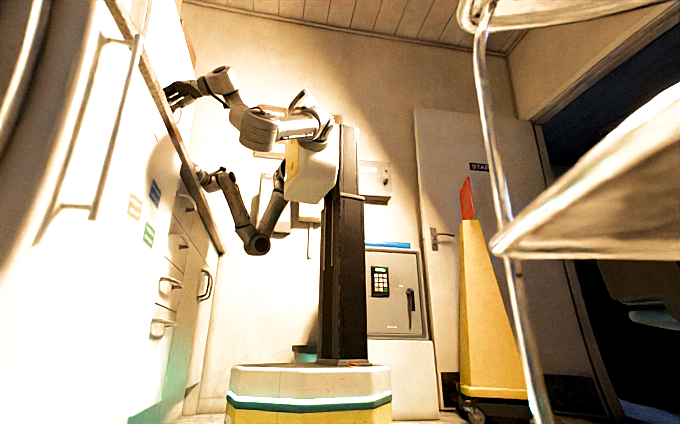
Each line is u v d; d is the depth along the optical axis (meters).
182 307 1.415
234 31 2.876
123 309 0.746
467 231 2.106
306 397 1.011
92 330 0.631
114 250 0.681
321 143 1.406
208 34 2.817
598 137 4.678
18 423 0.518
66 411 0.604
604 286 4.661
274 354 2.100
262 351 2.093
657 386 4.316
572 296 2.494
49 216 0.492
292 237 2.369
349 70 2.967
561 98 2.711
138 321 0.836
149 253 0.870
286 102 2.738
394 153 2.765
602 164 0.282
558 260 2.534
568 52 2.672
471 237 2.087
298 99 1.600
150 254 0.877
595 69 2.461
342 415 1.032
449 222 2.477
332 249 1.432
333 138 1.488
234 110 1.070
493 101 3.150
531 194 2.694
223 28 2.865
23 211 0.465
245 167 2.483
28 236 0.463
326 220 1.560
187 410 1.902
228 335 2.089
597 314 3.909
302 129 1.188
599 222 0.428
